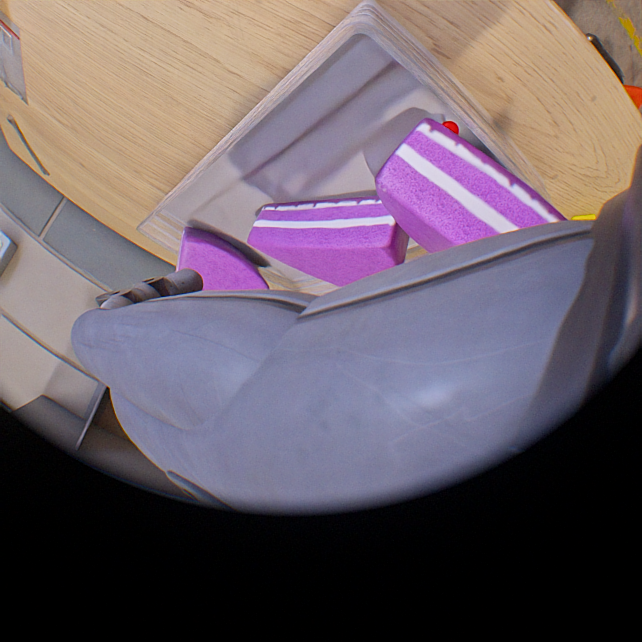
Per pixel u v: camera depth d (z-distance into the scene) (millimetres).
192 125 285
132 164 362
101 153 373
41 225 496
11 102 400
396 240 221
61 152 424
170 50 243
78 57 279
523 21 164
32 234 474
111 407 293
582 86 171
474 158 165
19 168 543
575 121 187
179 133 297
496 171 157
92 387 309
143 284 95
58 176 499
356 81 214
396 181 171
